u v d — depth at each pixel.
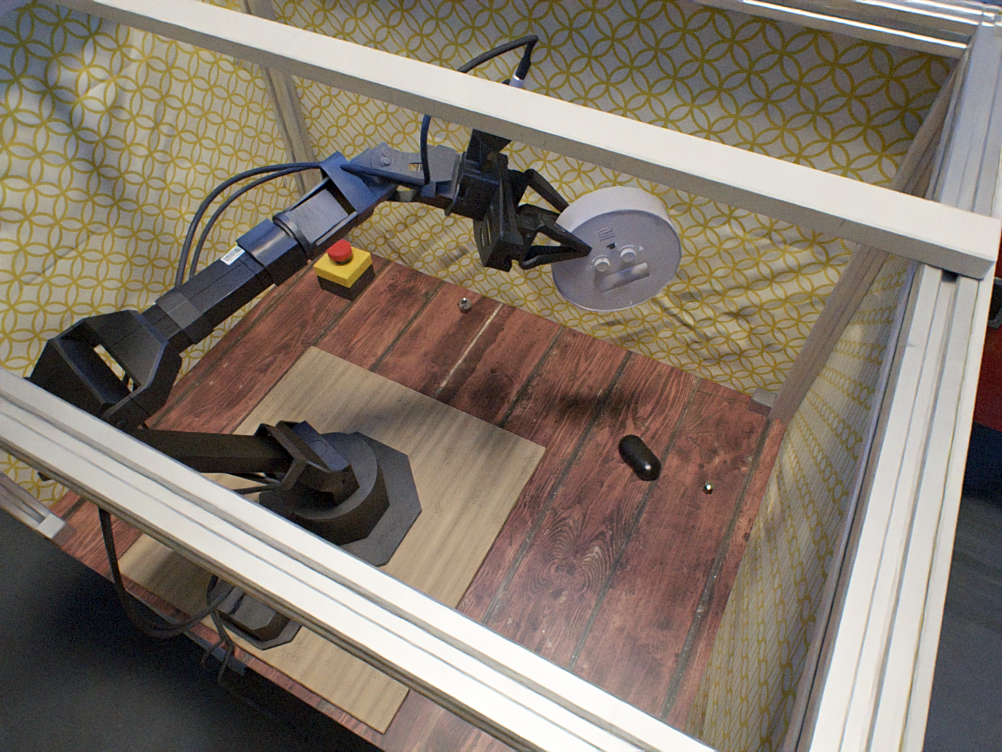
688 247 0.863
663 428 0.978
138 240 0.881
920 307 0.356
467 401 1.011
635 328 1.021
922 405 0.328
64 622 1.594
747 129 0.714
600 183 0.855
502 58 0.791
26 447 0.313
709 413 0.992
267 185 1.054
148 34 0.788
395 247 1.157
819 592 0.428
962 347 0.340
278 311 1.124
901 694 0.246
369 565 0.278
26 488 0.871
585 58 0.742
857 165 0.687
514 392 1.019
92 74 0.747
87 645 1.562
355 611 0.267
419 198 0.630
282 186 1.085
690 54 0.685
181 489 0.300
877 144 0.663
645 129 0.426
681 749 0.236
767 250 0.811
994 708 1.458
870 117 0.648
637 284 0.720
